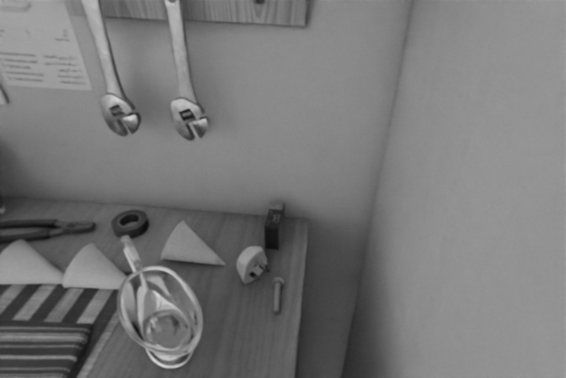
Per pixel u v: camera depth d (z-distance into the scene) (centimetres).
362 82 54.8
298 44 52.5
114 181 70.3
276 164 64.6
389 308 48.6
